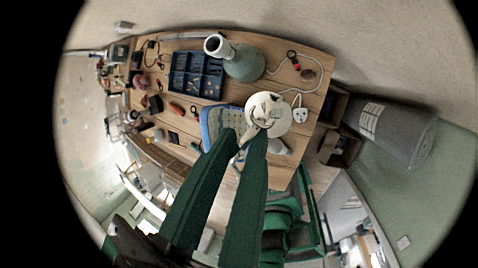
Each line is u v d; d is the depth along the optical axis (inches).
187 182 2.49
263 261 8.95
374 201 22.38
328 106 42.41
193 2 8.16
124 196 53.10
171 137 20.02
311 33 12.36
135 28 11.44
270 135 8.74
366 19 5.63
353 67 17.73
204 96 17.56
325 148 41.90
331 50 15.12
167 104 18.73
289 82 16.25
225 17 12.43
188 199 2.05
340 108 37.56
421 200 7.28
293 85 16.30
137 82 14.56
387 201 17.70
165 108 18.99
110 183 37.87
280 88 16.54
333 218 63.07
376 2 3.42
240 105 17.56
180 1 7.41
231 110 17.65
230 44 8.27
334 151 45.98
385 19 4.27
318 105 16.63
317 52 14.88
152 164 49.76
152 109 17.74
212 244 70.47
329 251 31.64
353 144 41.89
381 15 4.20
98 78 19.99
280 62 15.70
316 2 6.50
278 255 9.96
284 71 15.95
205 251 54.76
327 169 52.02
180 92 17.31
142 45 16.04
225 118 17.85
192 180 2.57
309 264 21.59
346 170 43.97
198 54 16.05
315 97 16.41
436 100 6.52
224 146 4.05
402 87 12.74
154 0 5.50
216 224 76.85
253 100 8.08
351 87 35.61
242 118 17.82
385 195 19.57
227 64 10.96
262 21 12.51
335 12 6.80
